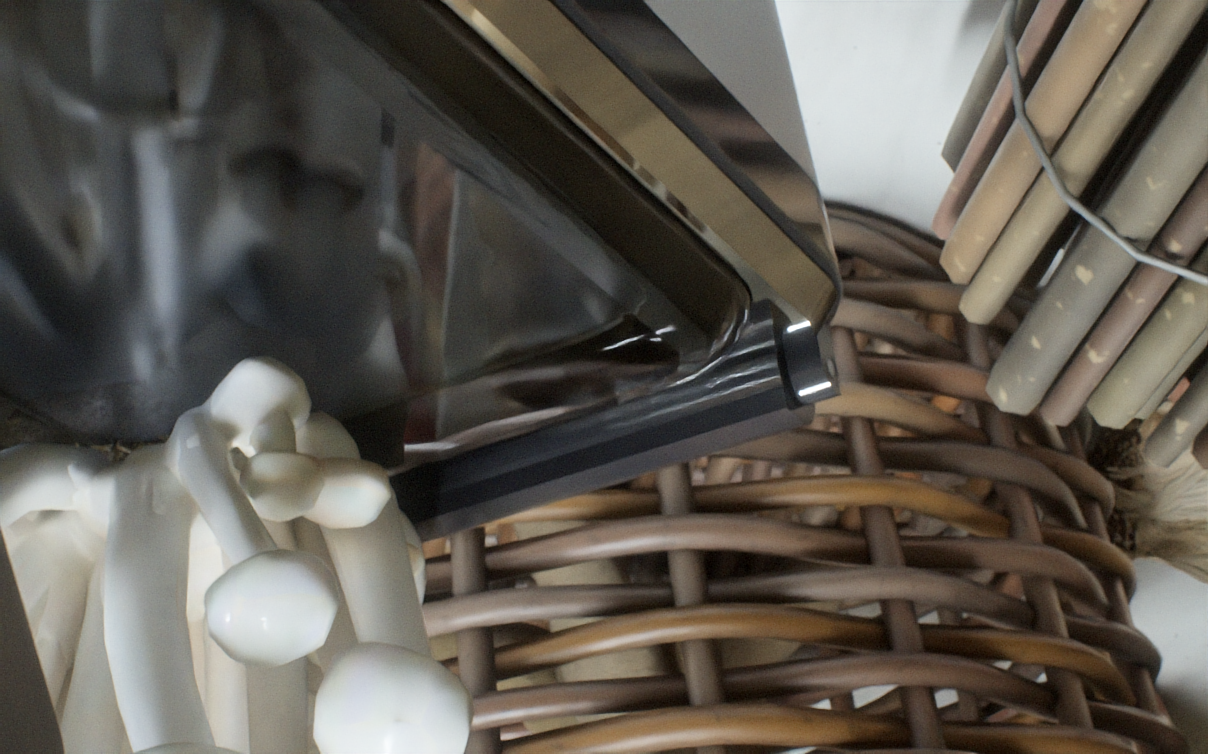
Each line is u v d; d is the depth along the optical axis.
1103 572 0.590
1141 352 0.446
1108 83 0.405
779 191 0.336
